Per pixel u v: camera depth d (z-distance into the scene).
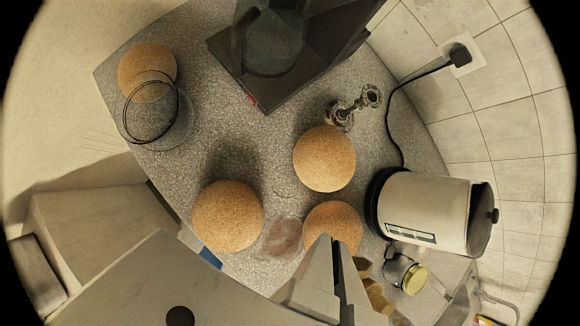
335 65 0.354
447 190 0.206
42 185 0.267
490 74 0.194
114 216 0.594
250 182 0.317
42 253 0.202
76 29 0.150
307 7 0.098
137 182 0.938
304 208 0.335
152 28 0.286
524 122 0.167
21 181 0.165
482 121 0.264
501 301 0.309
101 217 0.515
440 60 0.273
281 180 0.329
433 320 0.417
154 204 0.979
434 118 0.380
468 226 0.159
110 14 0.195
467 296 0.486
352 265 0.084
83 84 0.258
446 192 0.206
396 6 0.264
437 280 0.411
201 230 0.236
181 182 0.290
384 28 0.327
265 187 0.322
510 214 0.273
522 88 0.143
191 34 0.306
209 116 0.308
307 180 0.292
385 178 0.351
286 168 0.332
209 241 0.239
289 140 0.336
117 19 0.219
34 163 0.208
